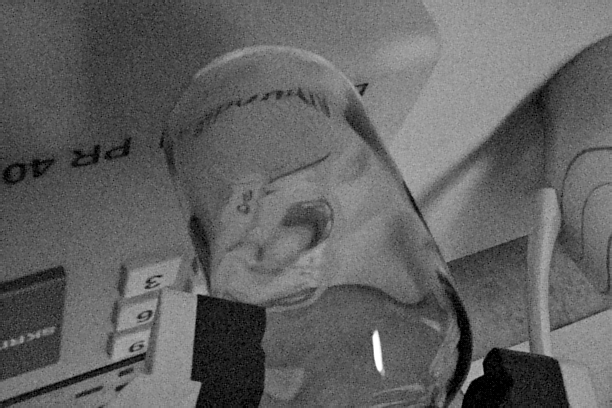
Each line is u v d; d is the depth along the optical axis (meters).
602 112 0.417
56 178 0.235
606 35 0.435
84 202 0.250
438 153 0.463
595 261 0.432
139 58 0.234
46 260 0.268
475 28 0.374
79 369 0.350
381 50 0.261
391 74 0.267
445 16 0.356
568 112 0.434
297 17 0.254
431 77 0.392
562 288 0.653
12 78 0.220
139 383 0.124
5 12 0.226
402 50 0.264
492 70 0.412
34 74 0.223
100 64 0.229
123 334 0.334
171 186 0.264
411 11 0.268
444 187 0.506
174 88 0.235
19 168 0.224
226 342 0.134
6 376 0.314
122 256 0.287
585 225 0.426
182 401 0.125
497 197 0.559
